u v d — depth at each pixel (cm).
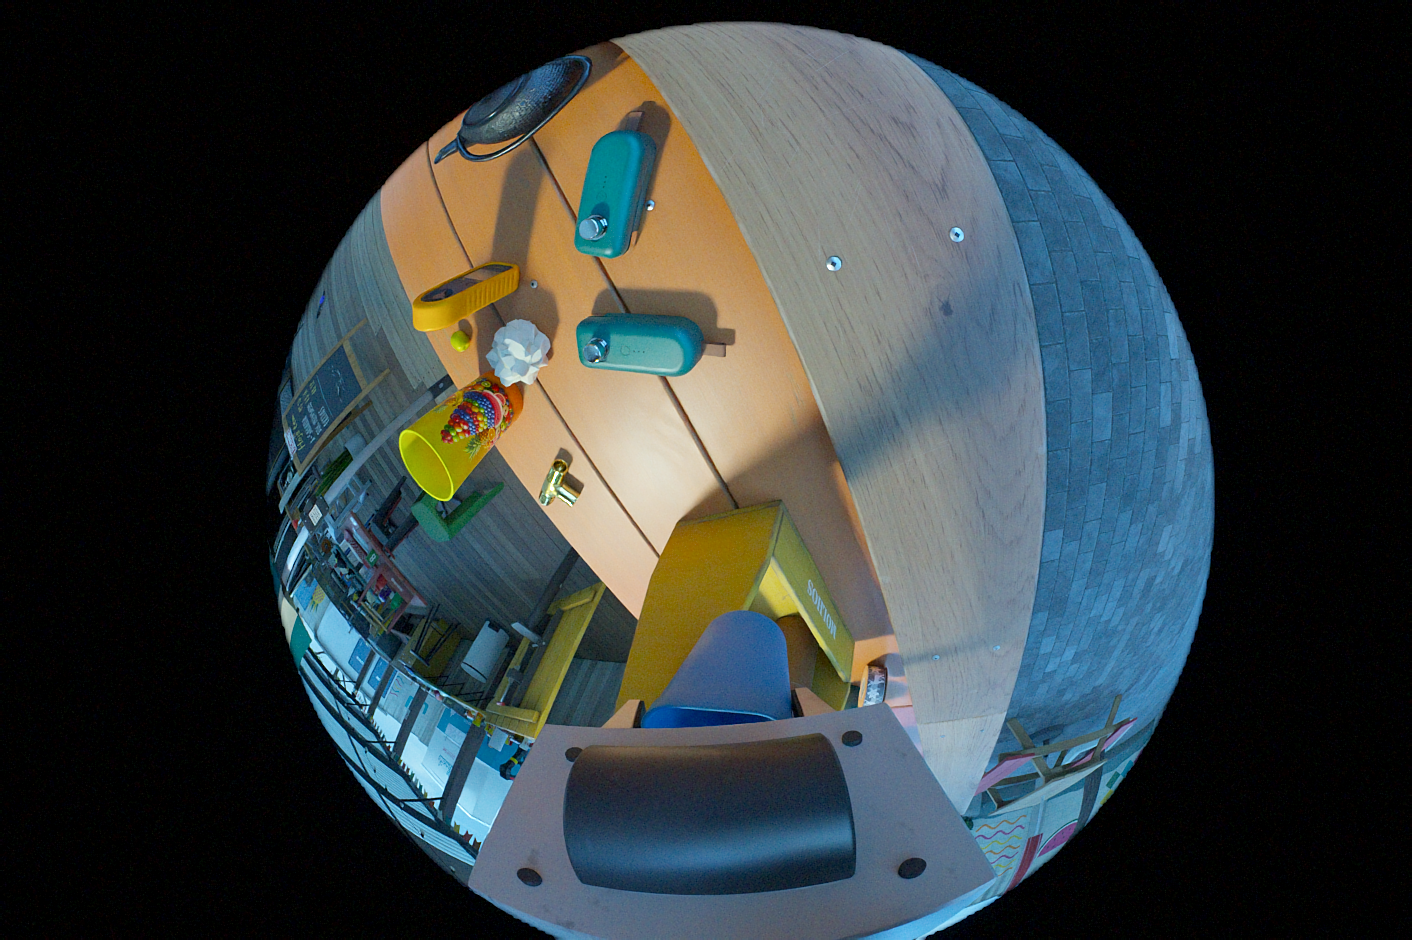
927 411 25.0
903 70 10.1
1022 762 222.0
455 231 27.0
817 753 7.6
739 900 5.1
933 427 25.6
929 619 38.4
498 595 308.6
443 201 24.4
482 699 324.5
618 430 38.7
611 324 28.9
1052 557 149.8
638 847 5.7
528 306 31.6
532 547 239.0
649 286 28.8
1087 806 217.3
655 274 28.0
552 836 6.6
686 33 9.8
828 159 16.5
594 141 20.8
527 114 14.4
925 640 40.9
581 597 158.1
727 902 5.1
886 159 15.6
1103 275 73.2
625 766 7.4
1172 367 73.9
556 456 43.1
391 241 26.9
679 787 6.8
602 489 44.6
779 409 33.4
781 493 39.1
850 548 41.5
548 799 8.0
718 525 40.8
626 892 5.2
